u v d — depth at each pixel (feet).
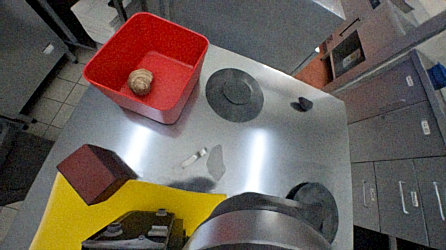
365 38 4.411
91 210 0.661
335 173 1.135
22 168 2.026
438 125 2.370
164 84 0.962
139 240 0.399
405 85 3.081
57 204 0.626
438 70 2.744
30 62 2.481
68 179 0.547
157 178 0.797
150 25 0.828
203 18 1.781
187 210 0.783
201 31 1.973
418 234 2.259
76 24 3.258
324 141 1.201
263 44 1.963
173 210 0.765
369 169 3.436
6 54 2.089
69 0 3.402
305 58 1.999
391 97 3.332
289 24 1.613
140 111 0.782
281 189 0.969
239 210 0.195
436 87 2.632
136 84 0.786
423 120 2.634
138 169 0.783
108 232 0.412
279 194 0.955
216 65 1.132
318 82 5.980
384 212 2.862
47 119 3.043
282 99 1.206
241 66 1.196
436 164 2.301
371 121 3.698
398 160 2.892
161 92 0.941
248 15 1.630
